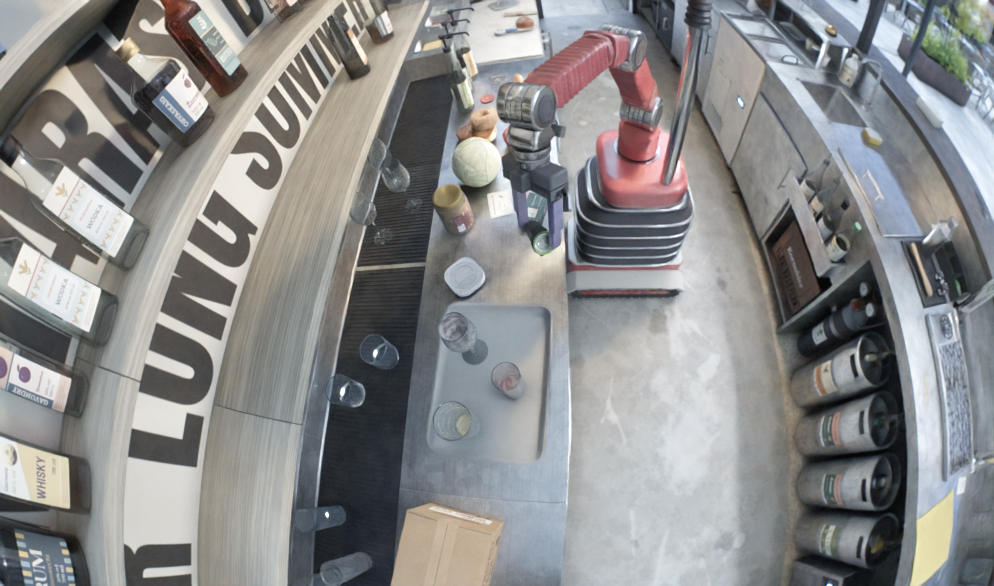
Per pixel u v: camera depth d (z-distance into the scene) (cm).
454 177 124.4
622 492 141.6
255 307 68.0
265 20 70.1
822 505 95.1
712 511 125.2
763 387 142.2
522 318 95.6
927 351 53.2
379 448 88.6
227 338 66.7
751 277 167.2
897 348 63.2
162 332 50.7
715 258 177.6
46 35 11.8
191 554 44.9
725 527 119.5
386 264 114.5
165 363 50.7
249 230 74.2
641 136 108.0
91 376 28.7
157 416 47.0
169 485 45.8
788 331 147.2
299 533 76.3
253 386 59.7
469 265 103.1
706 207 192.1
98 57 30.5
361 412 94.5
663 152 115.8
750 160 161.8
